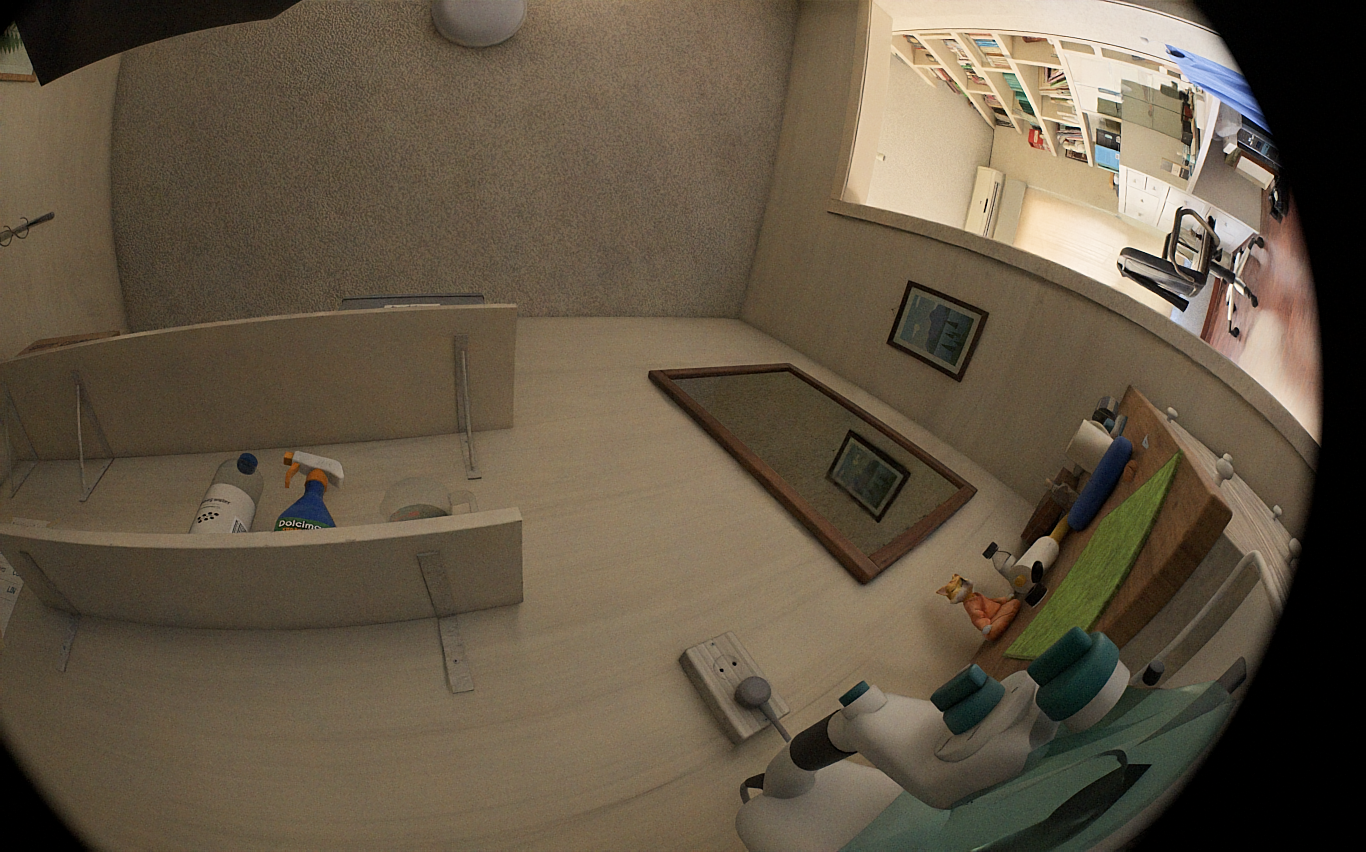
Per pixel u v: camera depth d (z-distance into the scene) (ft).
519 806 0.777
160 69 1.522
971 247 2.827
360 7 2.308
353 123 2.984
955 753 0.234
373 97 2.927
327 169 3.108
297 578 1.030
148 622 0.799
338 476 1.632
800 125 4.466
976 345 2.958
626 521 2.069
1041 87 3.948
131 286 2.470
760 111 4.534
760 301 5.755
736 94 4.295
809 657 1.373
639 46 3.591
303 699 0.900
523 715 1.089
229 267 3.064
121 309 2.444
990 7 1.707
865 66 3.292
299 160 2.923
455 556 1.248
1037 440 2.406
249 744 0.649
